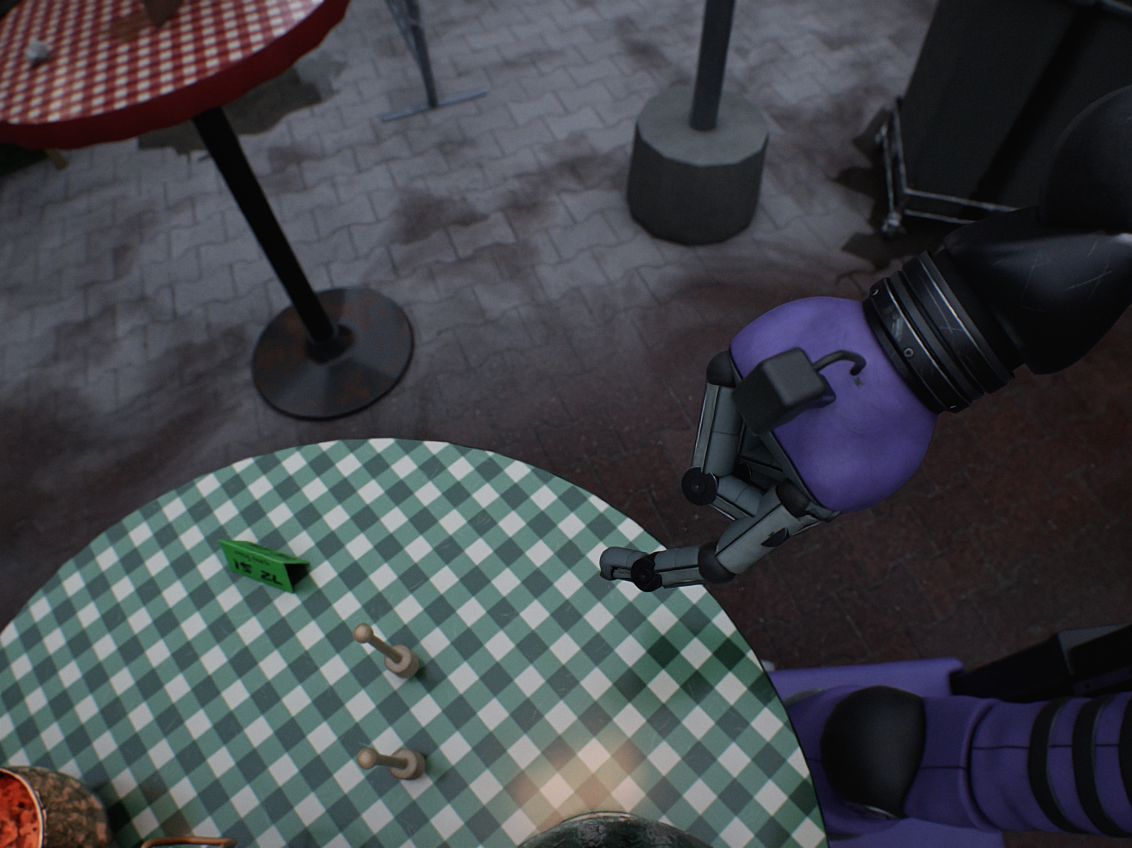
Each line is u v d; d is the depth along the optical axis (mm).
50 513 1706
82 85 909
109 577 535
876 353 244
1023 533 1636
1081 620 1520
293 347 1925
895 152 2070
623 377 1891
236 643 509
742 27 2790
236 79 927
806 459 256
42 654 502
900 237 2148
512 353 1941
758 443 314
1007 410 1816
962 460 1742
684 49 2699
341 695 489
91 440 1818
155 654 504
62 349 1986
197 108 923
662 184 1983
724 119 1988
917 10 2886
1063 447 1755
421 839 441
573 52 2696
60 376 1934
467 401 1860
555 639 508
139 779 457
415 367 1920
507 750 470
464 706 485
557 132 2432
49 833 359
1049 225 212
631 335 1965
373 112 2523
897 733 532
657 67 2633
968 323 222
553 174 2318
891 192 2256
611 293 2044
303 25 968
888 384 242
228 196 2307
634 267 2096
